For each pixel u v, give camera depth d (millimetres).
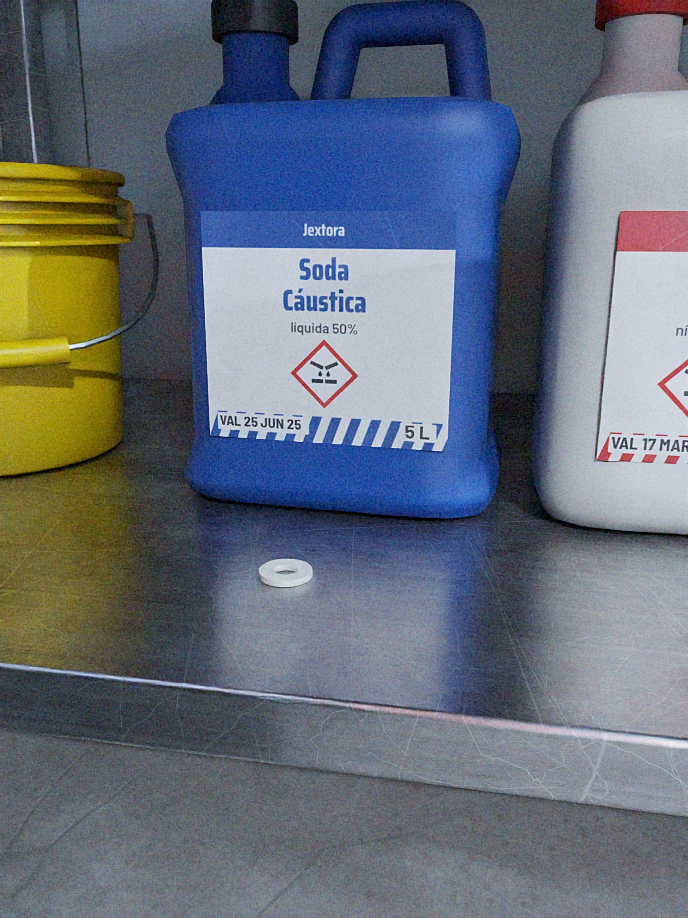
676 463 408
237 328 438
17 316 496
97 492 495
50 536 425
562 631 328
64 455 540
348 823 498
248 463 457
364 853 474
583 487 421
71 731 304
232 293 433
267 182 411
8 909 435
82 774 541
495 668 300
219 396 452
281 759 289
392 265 409
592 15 711
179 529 435
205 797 520
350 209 407
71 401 535
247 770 546
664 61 400
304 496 452
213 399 453
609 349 398
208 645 316
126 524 442
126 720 297
